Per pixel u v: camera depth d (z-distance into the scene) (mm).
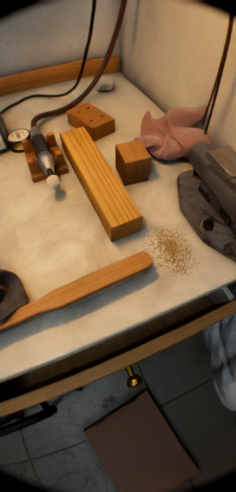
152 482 737
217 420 900
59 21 475
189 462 775
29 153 402
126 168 343
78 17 483
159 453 798
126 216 297
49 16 455
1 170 397
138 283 287
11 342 248
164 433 838
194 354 1050
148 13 413
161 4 363
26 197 362
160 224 335
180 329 321
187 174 373
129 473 758
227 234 311
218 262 303
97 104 517
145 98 535
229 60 302
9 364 236
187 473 751
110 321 263
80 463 815
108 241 319
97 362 357
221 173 291
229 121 354
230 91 327
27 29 463
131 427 851
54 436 869
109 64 596
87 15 485
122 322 262
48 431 878
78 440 864
